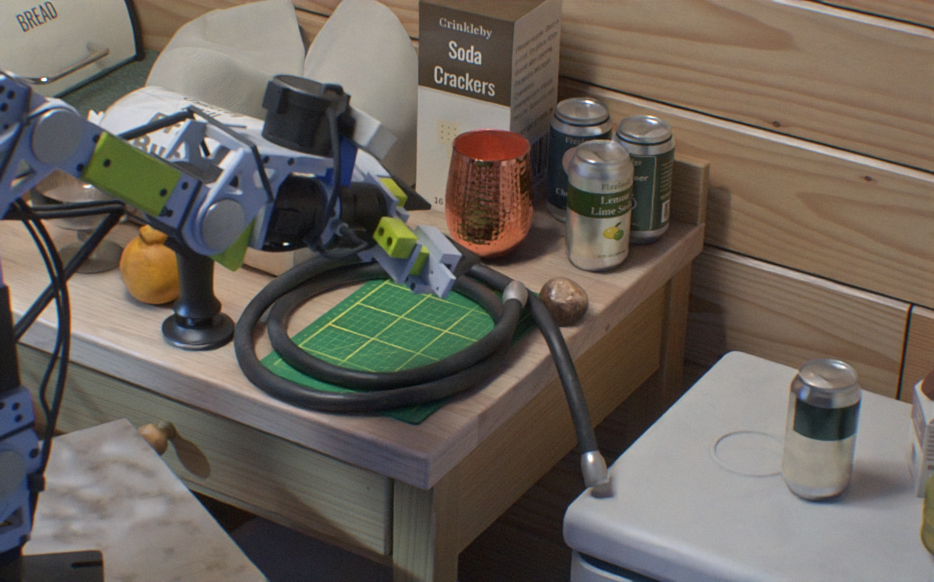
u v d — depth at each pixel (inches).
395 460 77.13
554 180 91.26
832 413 79.15
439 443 77.09
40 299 68.79
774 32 88.31
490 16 87.58
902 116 86.81
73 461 77.33
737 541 78.90
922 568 77.74
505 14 87.80
